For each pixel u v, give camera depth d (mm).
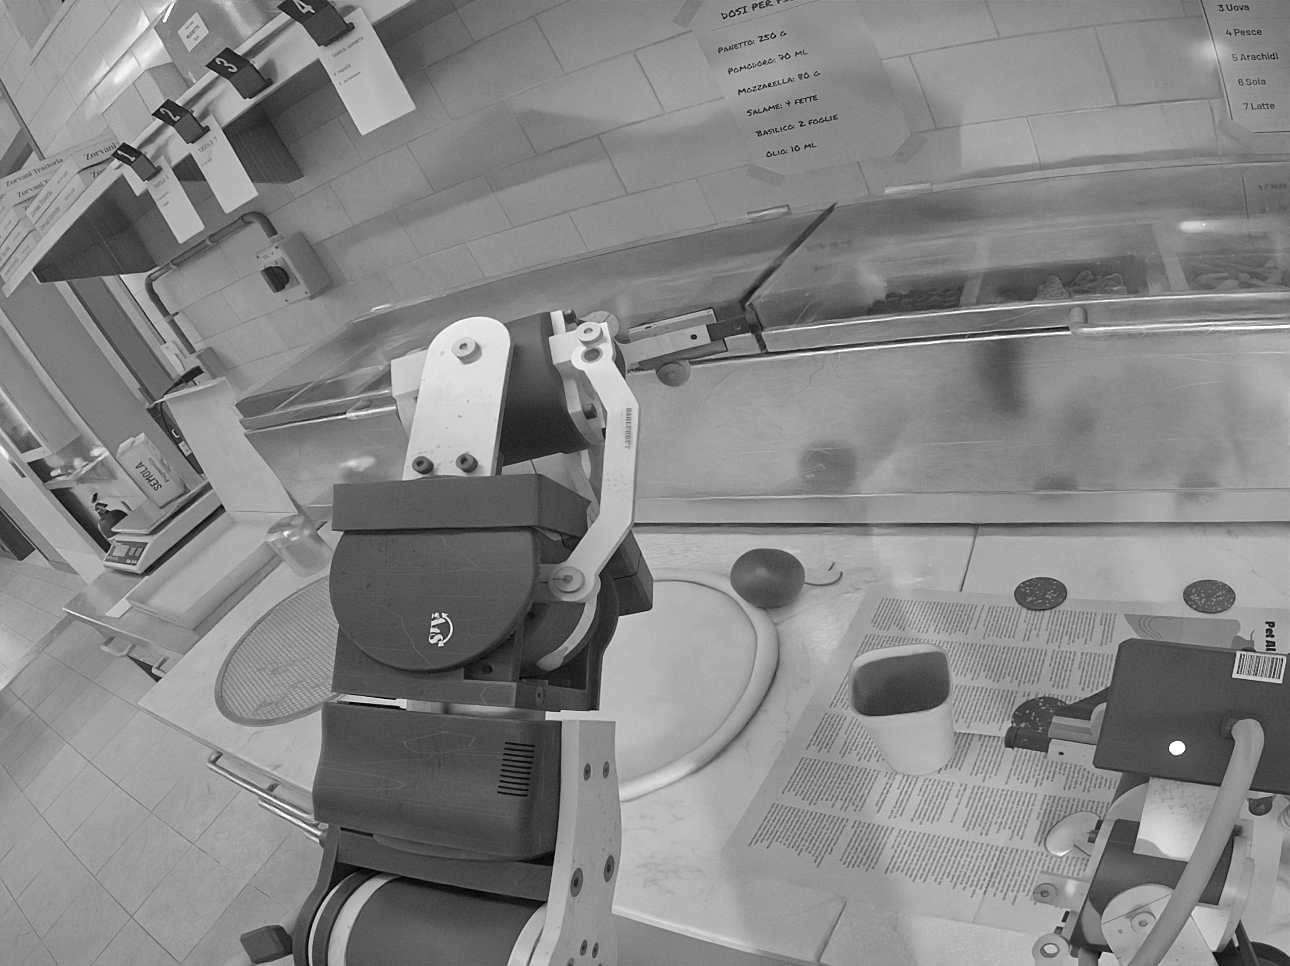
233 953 1482
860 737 544
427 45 890
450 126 985
